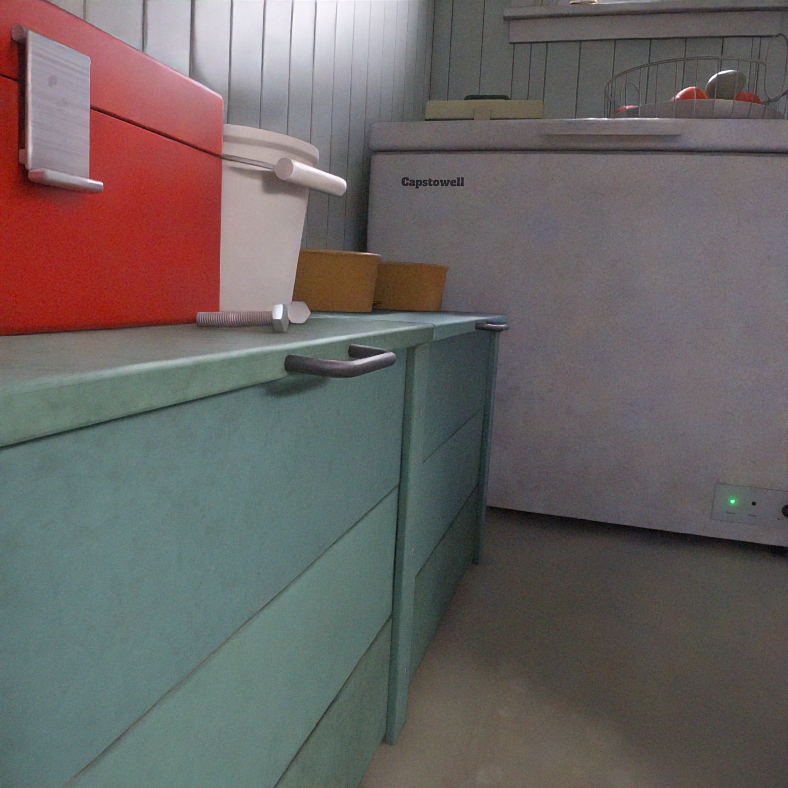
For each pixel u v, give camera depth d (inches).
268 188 20.89
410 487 25.24
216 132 17.70
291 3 42.19
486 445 44.80
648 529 55.24
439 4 74.13
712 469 49.24
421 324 23.85
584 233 49.70
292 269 23.03
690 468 49.73
